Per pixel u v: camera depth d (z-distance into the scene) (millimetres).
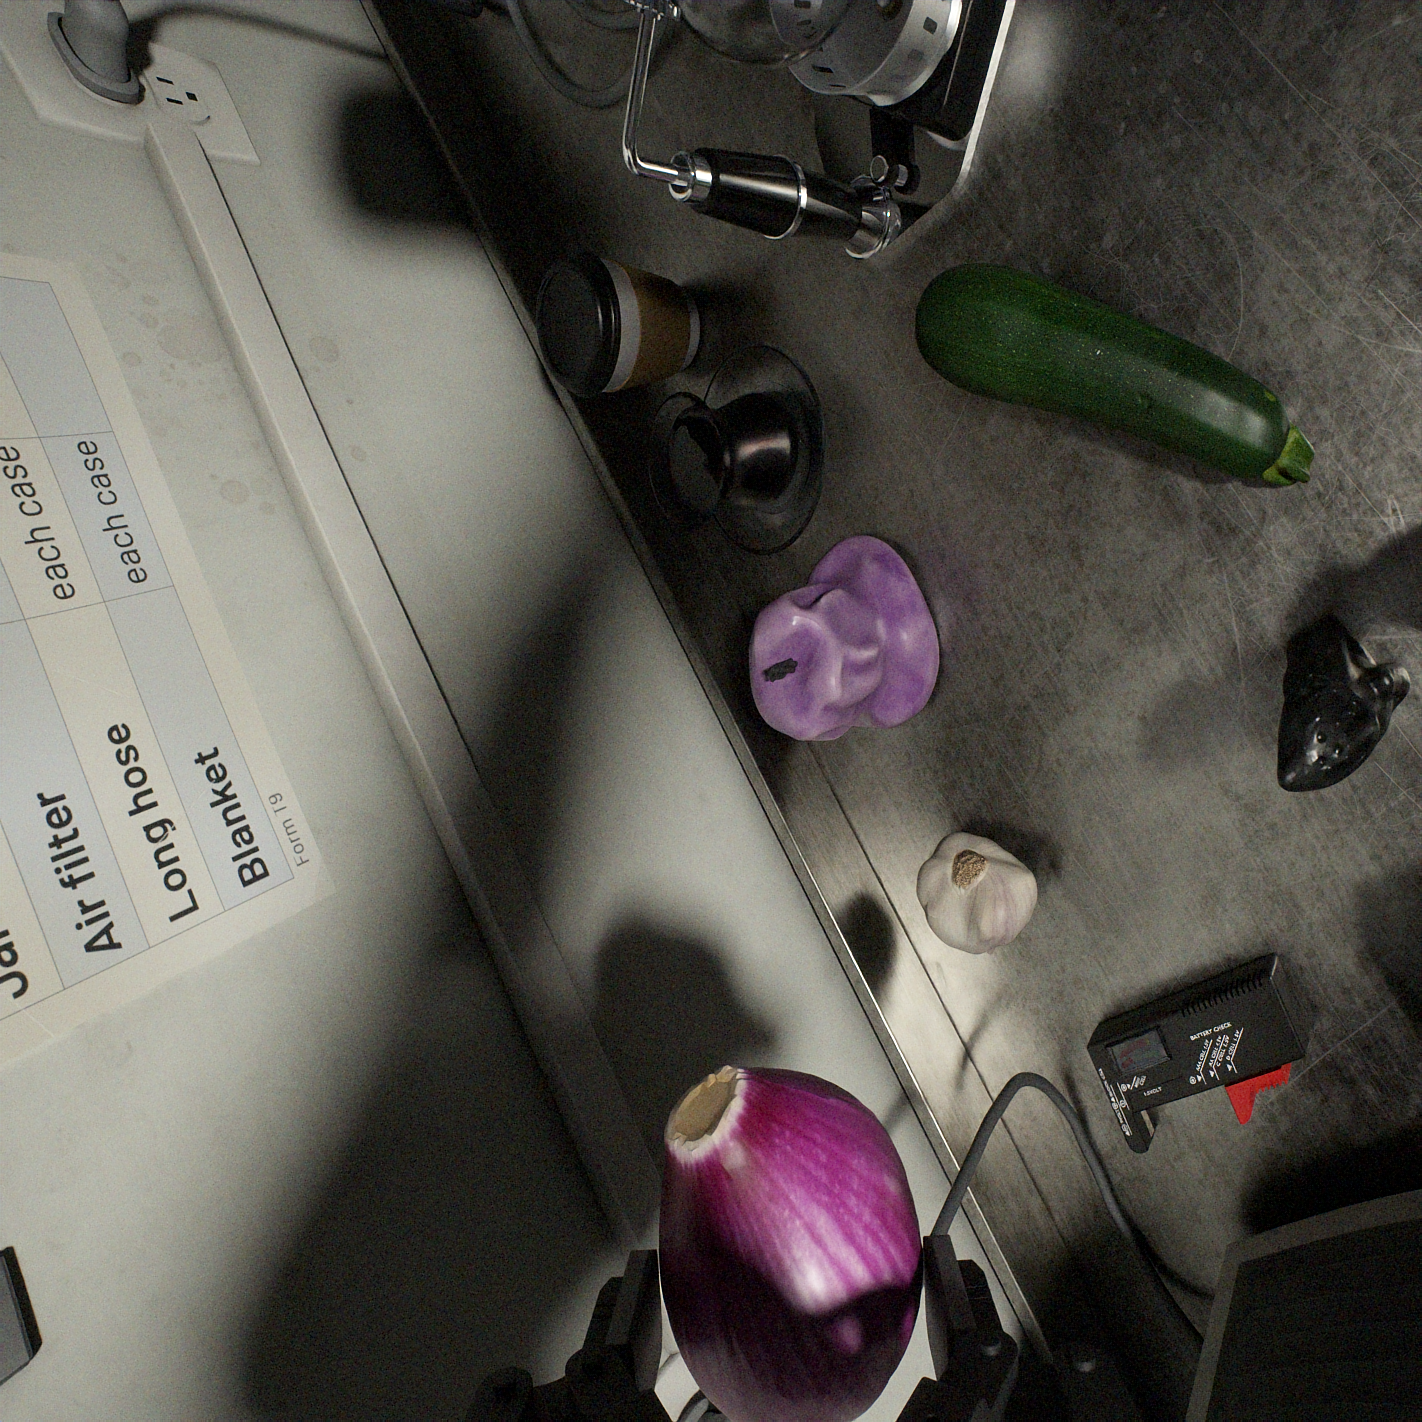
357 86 650
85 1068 316
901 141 489
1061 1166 562
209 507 439
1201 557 445
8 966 313
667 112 594
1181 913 485
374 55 679
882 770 589
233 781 391
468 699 487
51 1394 280
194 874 365
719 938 526
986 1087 586
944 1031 584
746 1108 215
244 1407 304
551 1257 392
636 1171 414
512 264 640
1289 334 402
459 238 649
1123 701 483
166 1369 296
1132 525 463
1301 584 419
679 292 592
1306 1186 469
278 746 411
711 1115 218
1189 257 422
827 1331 202
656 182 611
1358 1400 344
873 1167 218
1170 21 407
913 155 486
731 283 589
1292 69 383
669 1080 465
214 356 476
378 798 431
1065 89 441
